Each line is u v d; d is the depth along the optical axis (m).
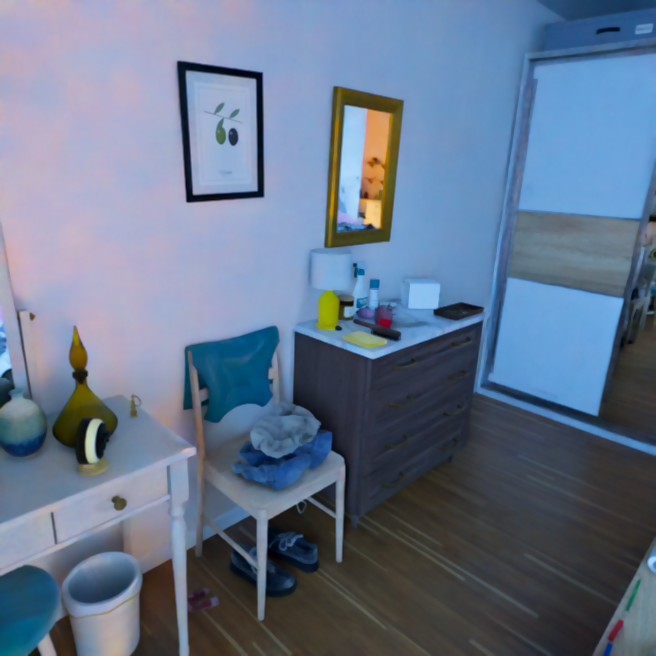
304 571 1.936
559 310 3.176
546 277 3.195
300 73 1.881
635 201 2.780
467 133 2.787
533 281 3.255
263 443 1.664
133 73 1.458
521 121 3.120
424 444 2.351
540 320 3.272
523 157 3.155
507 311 3.420
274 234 1.975
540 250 3.191
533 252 3.224
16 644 1.123
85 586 1.599
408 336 2.058
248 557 1.722
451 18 2.446
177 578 1.472
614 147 2.803
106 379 1.621
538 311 3.271
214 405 1.847
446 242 2.900
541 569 2.008
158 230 1.627
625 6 3.004
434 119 2.540
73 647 1.598
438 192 2.721
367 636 1.683
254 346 1.932
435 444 2.449
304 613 1.759
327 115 2.025
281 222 1.986
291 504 1.709
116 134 1.464
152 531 1.894
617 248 2.885
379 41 2.135
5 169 1.291
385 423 2.062
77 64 1.350
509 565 2.022
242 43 1.682
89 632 1.477
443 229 2.845
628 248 2.846
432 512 2.319
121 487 1.264
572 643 1.692
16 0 1.225
